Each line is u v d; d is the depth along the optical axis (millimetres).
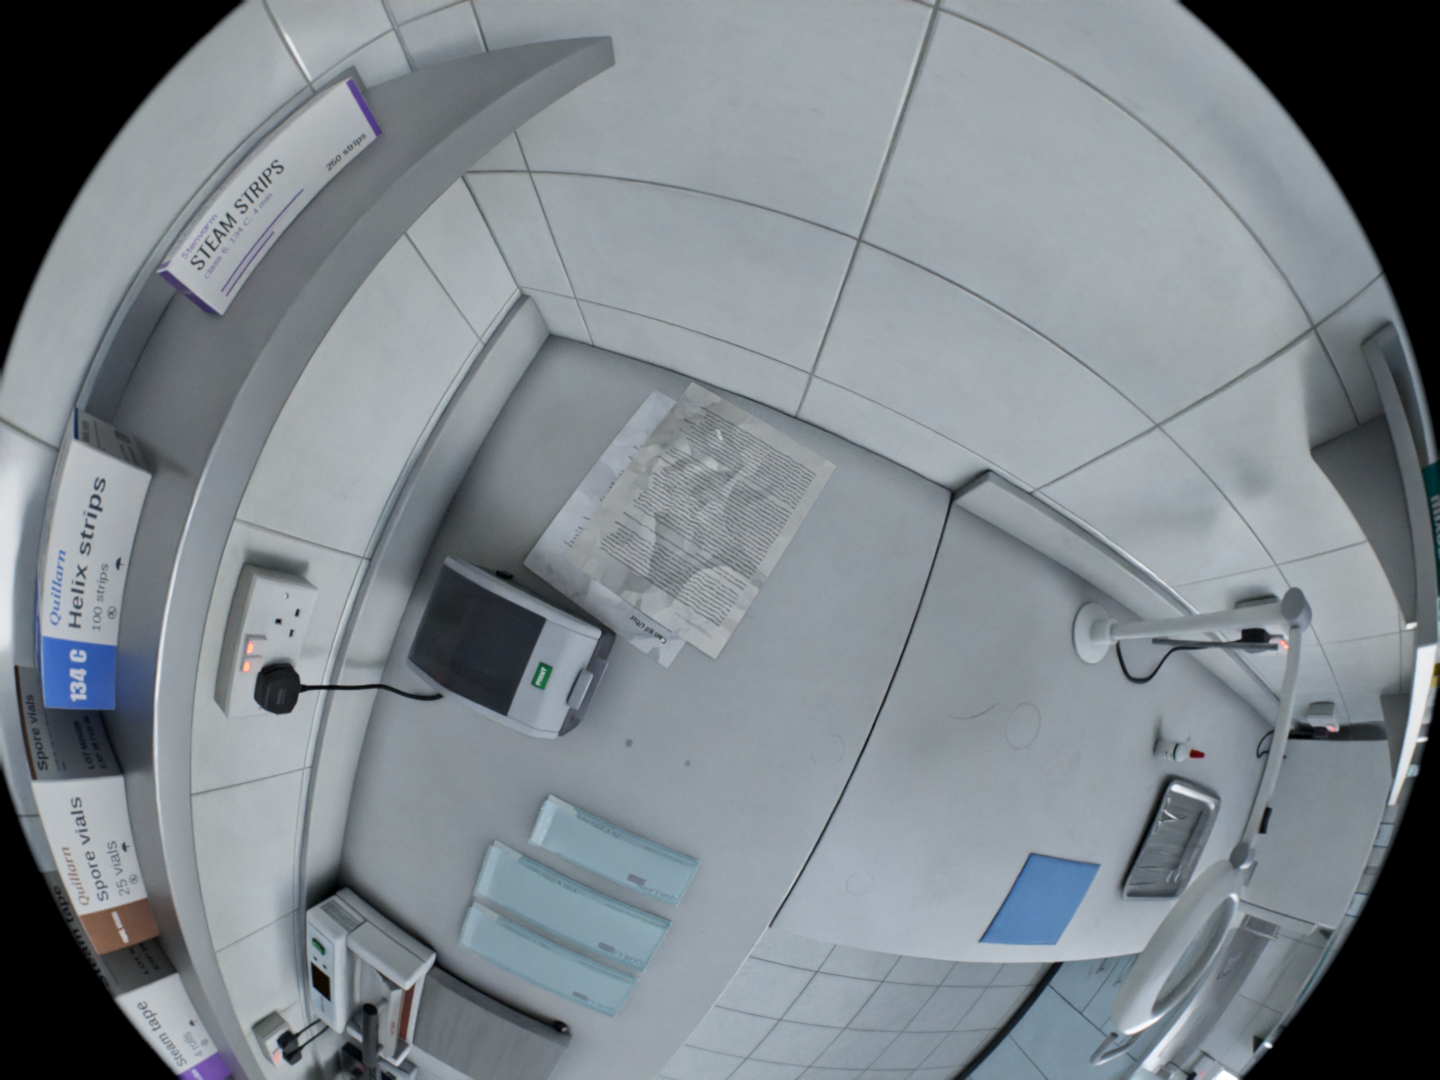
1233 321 122
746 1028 1175
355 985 370
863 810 494
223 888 221
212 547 90
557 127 234
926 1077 1066
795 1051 1144
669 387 575
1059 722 505
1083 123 95
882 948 459
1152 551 400
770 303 385
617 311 488
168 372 87
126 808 55
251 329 86
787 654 524
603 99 202
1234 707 493
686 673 521
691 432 564
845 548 542
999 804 490
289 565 327
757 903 475
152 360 91
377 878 466
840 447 562
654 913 472
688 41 144
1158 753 477
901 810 493
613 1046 427
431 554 542
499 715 399
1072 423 324
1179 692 505
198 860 192
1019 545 544
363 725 494
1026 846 478
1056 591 534
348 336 294
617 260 395
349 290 106
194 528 80
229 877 237
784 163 228
